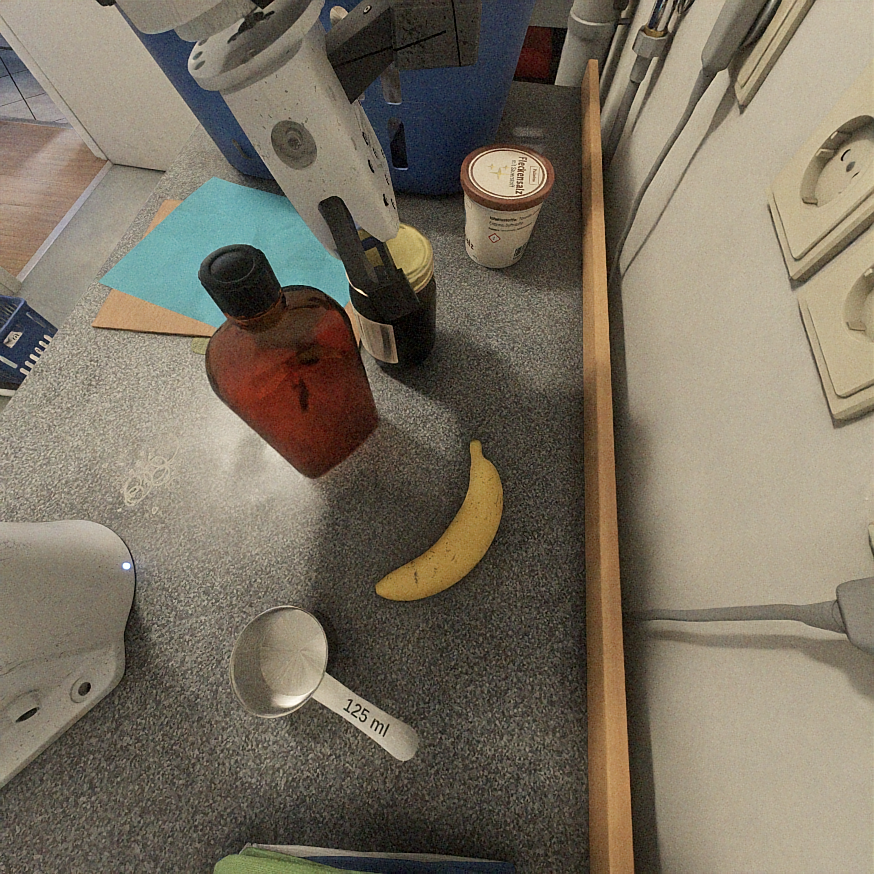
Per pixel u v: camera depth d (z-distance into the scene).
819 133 0.211
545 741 0.278
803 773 0.182
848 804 0.162
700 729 0.251
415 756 0.274
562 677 0.294
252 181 0.524
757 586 0.222
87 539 0.305
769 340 0.238
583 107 0.586
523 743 0.277
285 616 0.307
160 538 0.332
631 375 0.425
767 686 0.207
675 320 0.350
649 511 0.349
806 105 0.235
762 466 0.230
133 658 0.296
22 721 0.254
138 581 0.318
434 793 0.266
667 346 0.357
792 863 0.182
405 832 0.257
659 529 0.329
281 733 0.278
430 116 0.418
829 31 0.227
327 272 0.452
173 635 0.302
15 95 2.159
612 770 0.244
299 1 0.170
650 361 0.386
